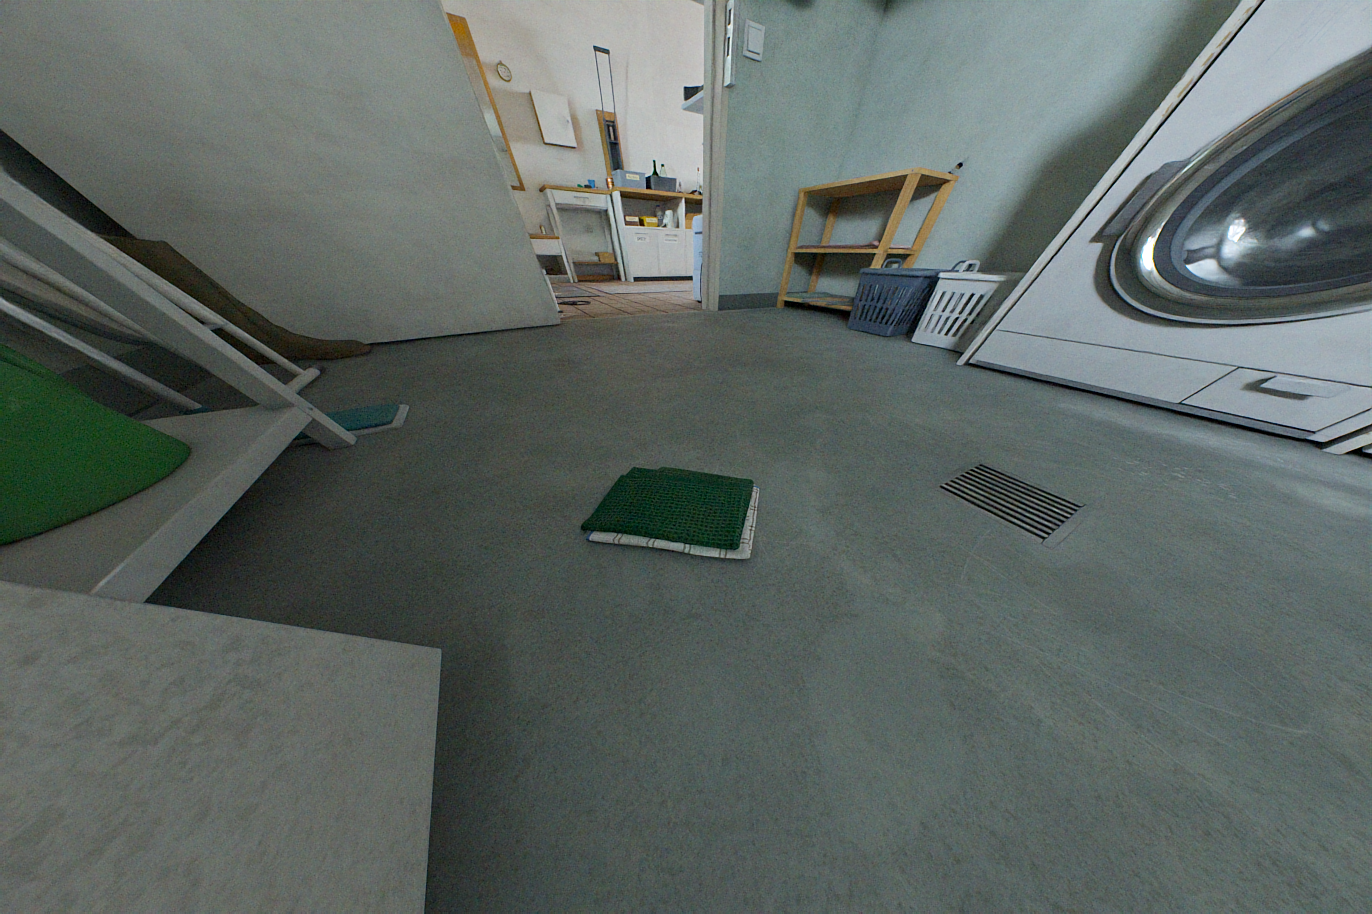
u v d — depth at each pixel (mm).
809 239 1644
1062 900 152
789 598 283
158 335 324
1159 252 553
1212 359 572
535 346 1009
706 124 1166
